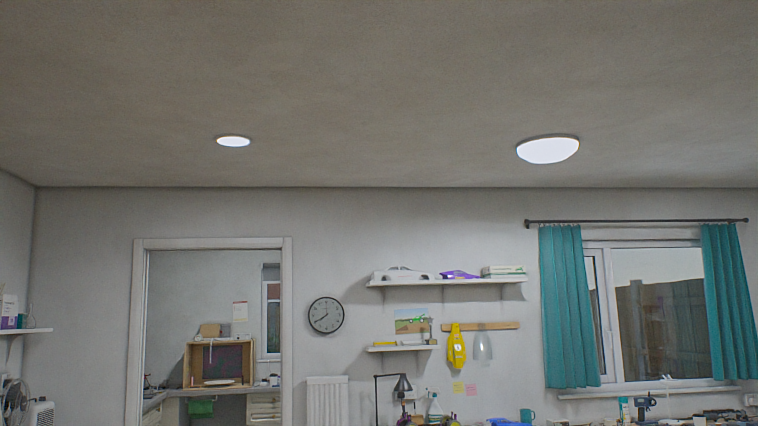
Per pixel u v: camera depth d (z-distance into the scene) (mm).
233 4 1678
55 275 3716
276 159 3326
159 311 5841
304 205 4027
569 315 3966
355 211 4069
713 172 3981
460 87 2346
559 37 1942
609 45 2012
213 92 2321
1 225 3352
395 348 3732
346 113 2607
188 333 5840
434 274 4063
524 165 3634
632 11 1786
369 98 2436
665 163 3691
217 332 5749
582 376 3918
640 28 1896
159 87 2256
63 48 1914
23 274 3620
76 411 3585
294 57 2031
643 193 4407
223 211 3942
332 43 1936
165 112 2527
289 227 3983
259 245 3923
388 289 3998
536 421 3967
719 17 1839
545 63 2143
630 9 1773
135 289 3756
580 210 4309
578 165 3675
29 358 3604
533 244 4207
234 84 2249
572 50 2042
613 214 4340
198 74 2147
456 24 1833
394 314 3969
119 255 3794
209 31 1831
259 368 5871
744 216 4490
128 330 3715
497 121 2779
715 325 4125
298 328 3864
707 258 4219
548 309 4034
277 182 3889
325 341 3873
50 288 3698
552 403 4006
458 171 3737
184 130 2773
